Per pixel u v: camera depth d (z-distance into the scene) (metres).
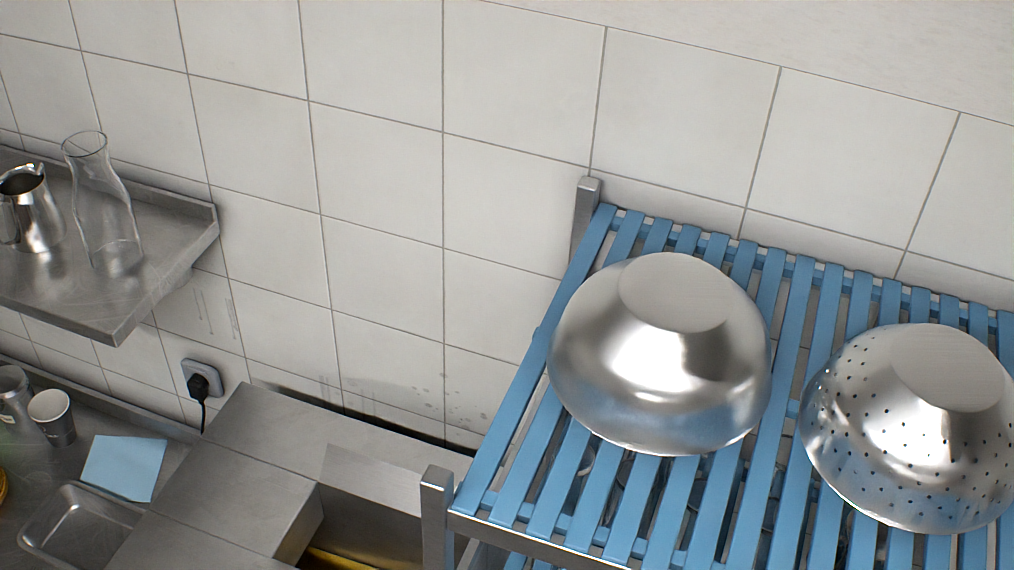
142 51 1.335
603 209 1.194
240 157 1.409
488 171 1.265
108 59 1.369
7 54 1.439
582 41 1.090
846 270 1.142
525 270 1.359
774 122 1.072
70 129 1.504
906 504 0.855
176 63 1.328
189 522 1.396
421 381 1.609
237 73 1.302
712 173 1.146
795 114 1.056
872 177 1.072
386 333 1.558
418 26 1.153
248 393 1.584
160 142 1.448
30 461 1.928
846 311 1.209
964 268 1.104
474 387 1.570
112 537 1.809
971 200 1.044
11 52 1.433
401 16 1.151
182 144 1.434
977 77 0.949
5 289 1.353
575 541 0.847
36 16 1.362
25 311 1.348
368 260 1.459
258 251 1.536
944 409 0.836
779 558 0.841
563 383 0.961
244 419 1.544
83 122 1.481
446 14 1.128
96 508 1.838
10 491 1.870
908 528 0.866
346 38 1.201
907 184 1.061
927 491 0.841
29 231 1.386
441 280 1.432
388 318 1.532
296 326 1.631
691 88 1.081
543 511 0.869
